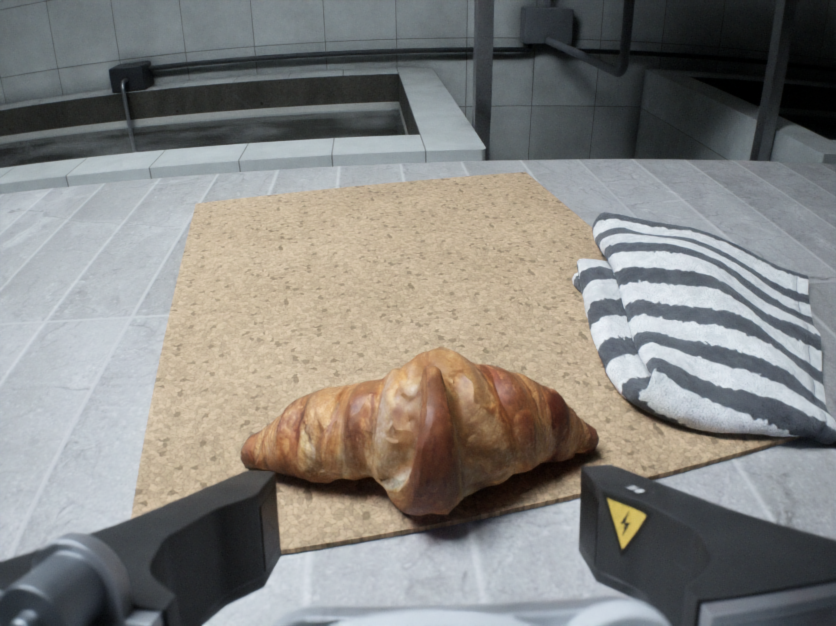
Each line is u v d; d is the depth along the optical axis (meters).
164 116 1.607
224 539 0.137
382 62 1.685
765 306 0.370
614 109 1.804
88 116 1.581
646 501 0.133
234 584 0.139
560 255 0.462
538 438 0.251
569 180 0.619
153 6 1.539
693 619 0.088
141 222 0.543
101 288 0.435
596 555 0.147
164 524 0.124
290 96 1.615
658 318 0.348
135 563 0.104
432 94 1.354
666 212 0.546
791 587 0.087
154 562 0.108
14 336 0.379
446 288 0.420
